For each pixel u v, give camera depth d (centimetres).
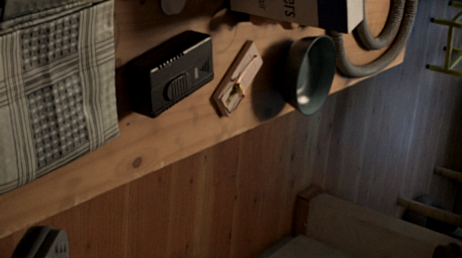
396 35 143.3
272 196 282.0
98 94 71.2
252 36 96.8
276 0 83.8
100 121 72.3
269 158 271.4
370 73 130.7
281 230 297.4
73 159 70.3
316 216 299.6
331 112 309.7
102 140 73.3
